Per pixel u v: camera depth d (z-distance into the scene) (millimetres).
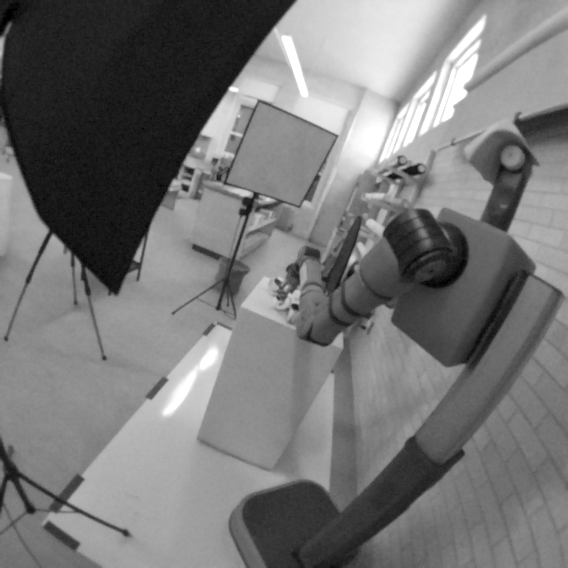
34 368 1347
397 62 4354
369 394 1953
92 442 1156
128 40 221
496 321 483
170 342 2081
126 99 244
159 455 1255
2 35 211
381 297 524
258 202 3581
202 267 3569
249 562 780
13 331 1483
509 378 442
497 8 1340
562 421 491
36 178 238
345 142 6757
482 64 1667
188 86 264
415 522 849
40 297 1885
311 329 676
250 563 774
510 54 1006
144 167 279
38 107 220
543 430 543
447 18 2460
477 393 480
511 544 418
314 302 714
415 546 762
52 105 223
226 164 7034
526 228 920
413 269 434
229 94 6978
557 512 347
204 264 3679
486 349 481
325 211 7470
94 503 905
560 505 352
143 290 2583
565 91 543
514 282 468
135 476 1104
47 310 1804
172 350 2011
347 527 656
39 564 547
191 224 5184
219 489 1207
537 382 643
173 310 2479
